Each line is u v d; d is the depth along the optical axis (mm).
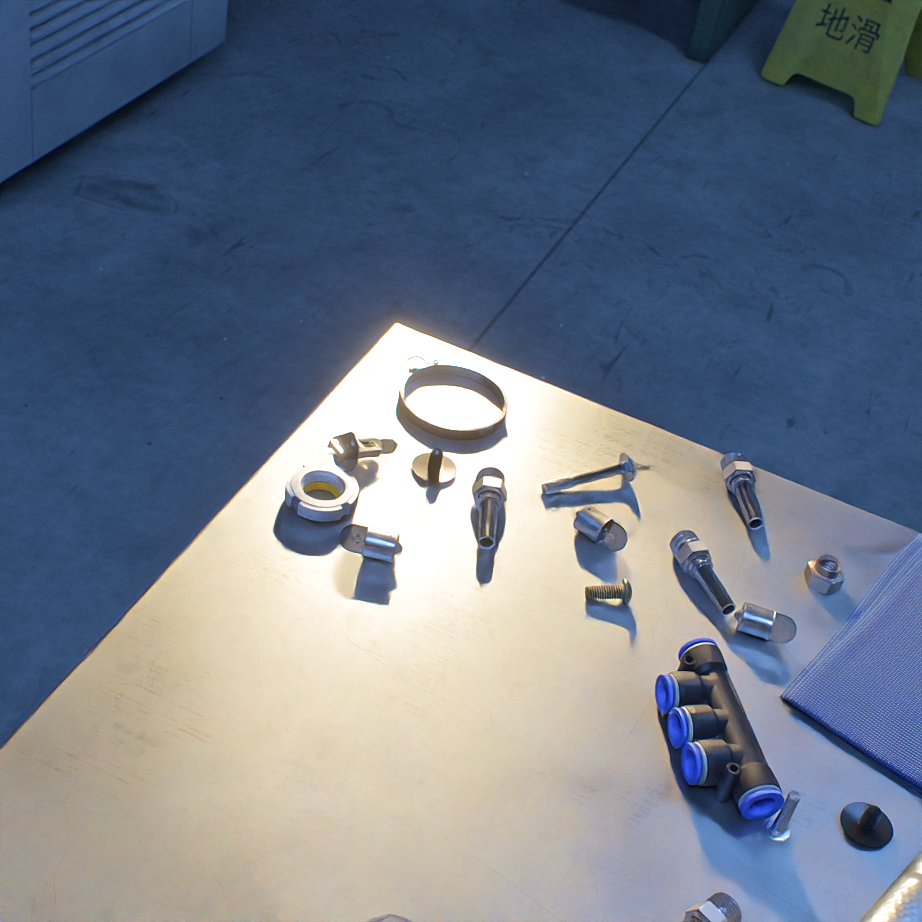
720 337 2554
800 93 3379
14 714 1701
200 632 712
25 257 2379
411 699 703
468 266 2586
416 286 2511
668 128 3128
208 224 2544
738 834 676
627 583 771
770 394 2450
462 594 762
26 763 639
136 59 2621
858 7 3261
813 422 2411
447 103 3039
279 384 2245
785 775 708
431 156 2860
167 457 2077
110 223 2495
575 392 2360
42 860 605
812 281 2751
